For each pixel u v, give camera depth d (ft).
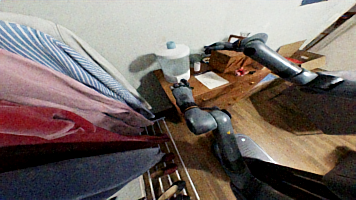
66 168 0.280
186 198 2.421
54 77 0.483
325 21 3.542
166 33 1.858
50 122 0.341
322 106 2.781
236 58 1.762
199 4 1.655
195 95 1.707
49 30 0.661
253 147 2.809
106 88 0.948
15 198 0.184
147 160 0.693
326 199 1.052
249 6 2.008
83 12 1.259
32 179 0.220
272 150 3.316
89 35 1.472
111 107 0.866
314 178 1.373
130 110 1.045
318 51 5.956
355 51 4.919
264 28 2.705
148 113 1.827
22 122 0.281
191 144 3.675
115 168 0.411
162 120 4.475
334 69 5.743
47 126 0.333
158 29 1.749
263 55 1.185
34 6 1.091
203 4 1.676
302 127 3.764
